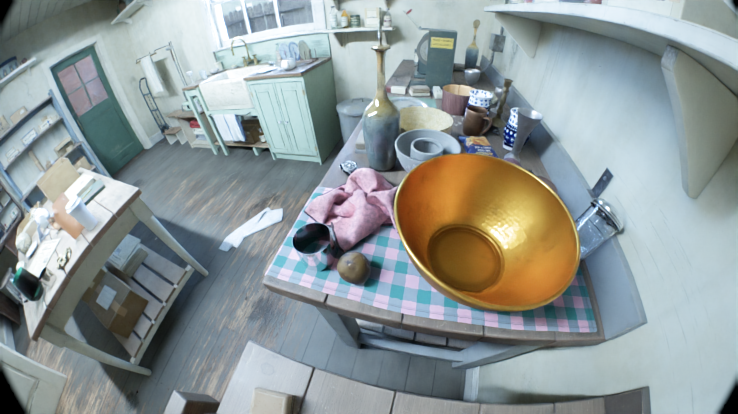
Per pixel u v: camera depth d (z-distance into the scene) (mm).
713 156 94
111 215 668
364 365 960
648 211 231
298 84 1625
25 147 834
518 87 873
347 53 1902
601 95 358
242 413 235
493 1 1207
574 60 449
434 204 446
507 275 359
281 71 1627
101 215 670
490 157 401
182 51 2150
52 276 389
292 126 1942
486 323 312
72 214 509
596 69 363
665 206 195
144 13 1748
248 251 1470
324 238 442
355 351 1011
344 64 1985
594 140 393
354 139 744
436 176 427
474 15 1416
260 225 1631
